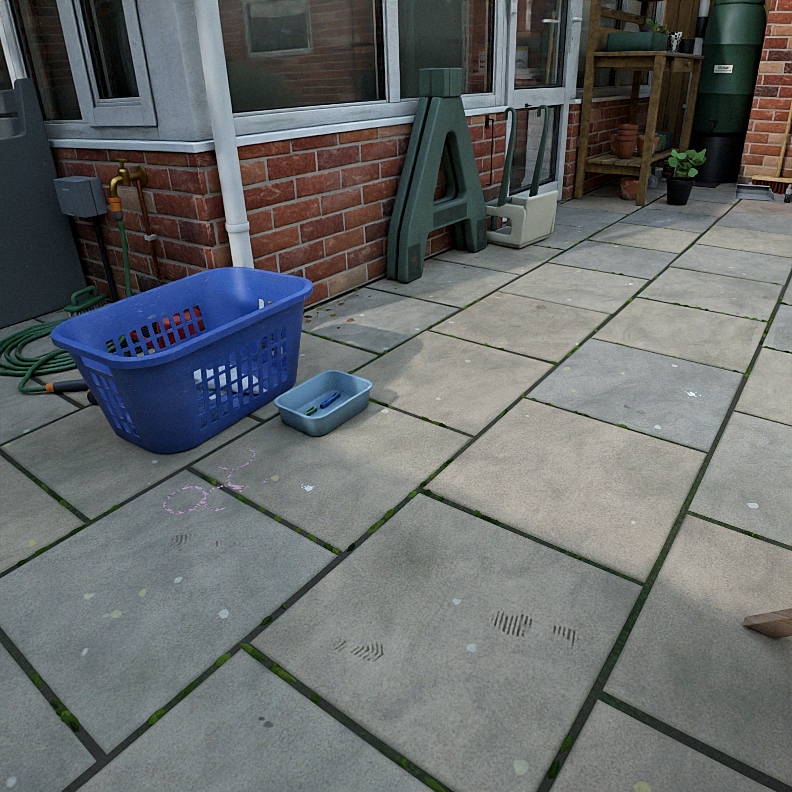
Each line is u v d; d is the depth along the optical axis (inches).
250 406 57.37
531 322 76.59
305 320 79.77
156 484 48.48
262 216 72.53
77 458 51.93
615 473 47.72
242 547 41.51
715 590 36.60
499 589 37.47
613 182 171.10
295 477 48.67
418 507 44.96
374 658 33.26
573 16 124.89
